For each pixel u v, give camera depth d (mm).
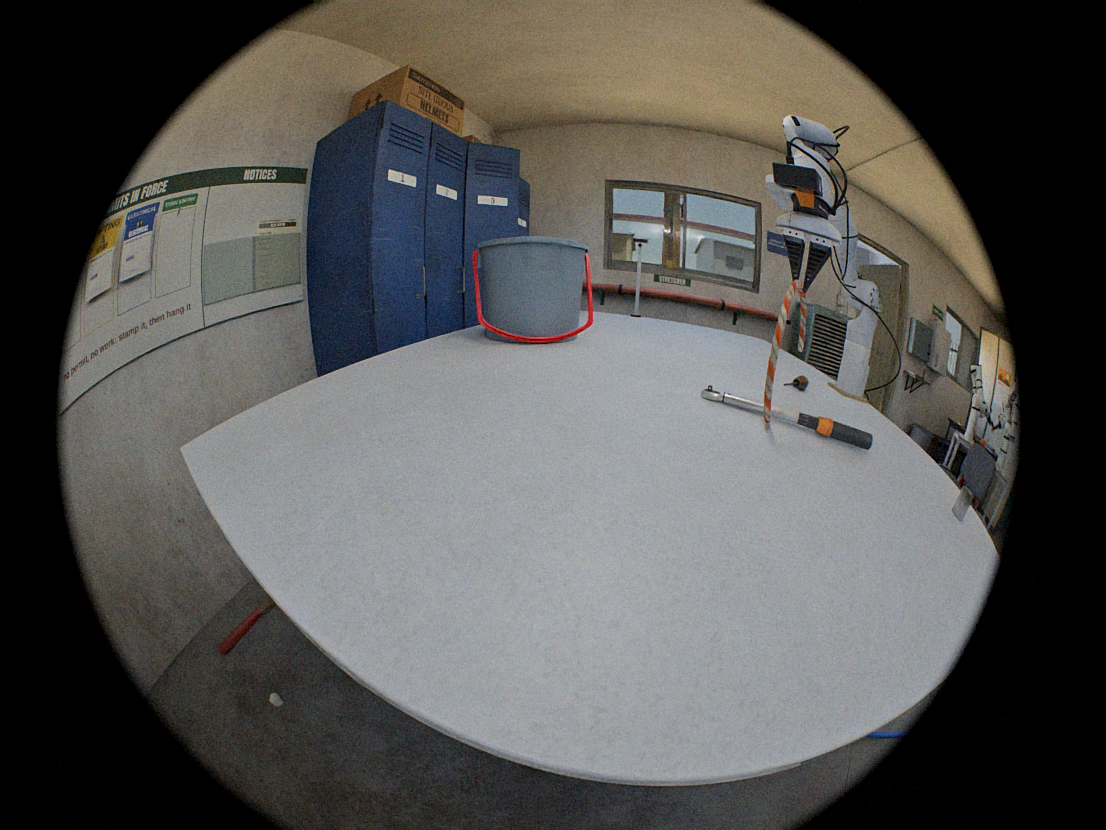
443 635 124
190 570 518
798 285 290
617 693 98
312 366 1128
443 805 291
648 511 214
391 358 634
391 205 836
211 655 408
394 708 562
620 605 144
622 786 363
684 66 685
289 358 999
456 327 1439
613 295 2334
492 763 448
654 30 431
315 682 552
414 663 107
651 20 352
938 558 78
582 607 144
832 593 117
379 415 356
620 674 107
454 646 119
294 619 111
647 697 94
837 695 54
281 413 358
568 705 94
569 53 775
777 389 527
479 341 788
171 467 498
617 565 170
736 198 1647
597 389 456
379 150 667
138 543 289
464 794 340
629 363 613
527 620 136
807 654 87
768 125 948
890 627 67
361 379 496
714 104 988
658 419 363
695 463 273
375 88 610
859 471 240
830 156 170
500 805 318
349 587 140
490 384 465
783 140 1034
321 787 204
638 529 197
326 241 867
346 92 608
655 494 232
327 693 533
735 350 921
